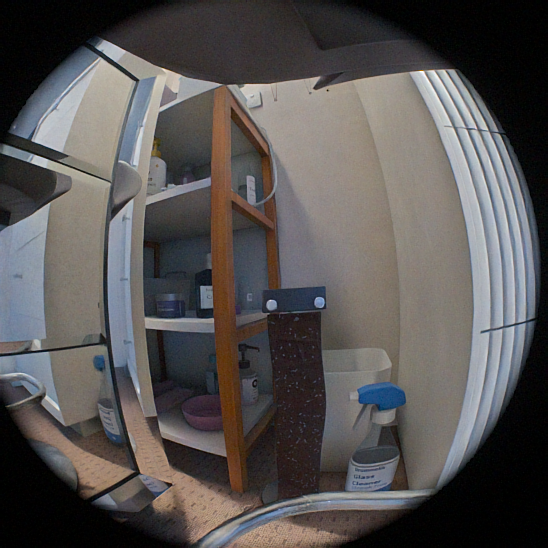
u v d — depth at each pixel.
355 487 0.284
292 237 0.709
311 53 0.128
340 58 0.131
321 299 0.313
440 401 0.238
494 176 0.178
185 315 0.573
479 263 0.188
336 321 0.650
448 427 0.190
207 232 0.762
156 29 0.094
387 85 0.316
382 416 0.296
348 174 0.659
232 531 0.103
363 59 0.128
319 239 0.681
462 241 0.199
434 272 0.303
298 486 0.304
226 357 0.396
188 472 0.434
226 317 0.400
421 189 0.313
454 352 0.219
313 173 0.697
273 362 0.326
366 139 0.641
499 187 0.177
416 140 0.278
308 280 0.685
